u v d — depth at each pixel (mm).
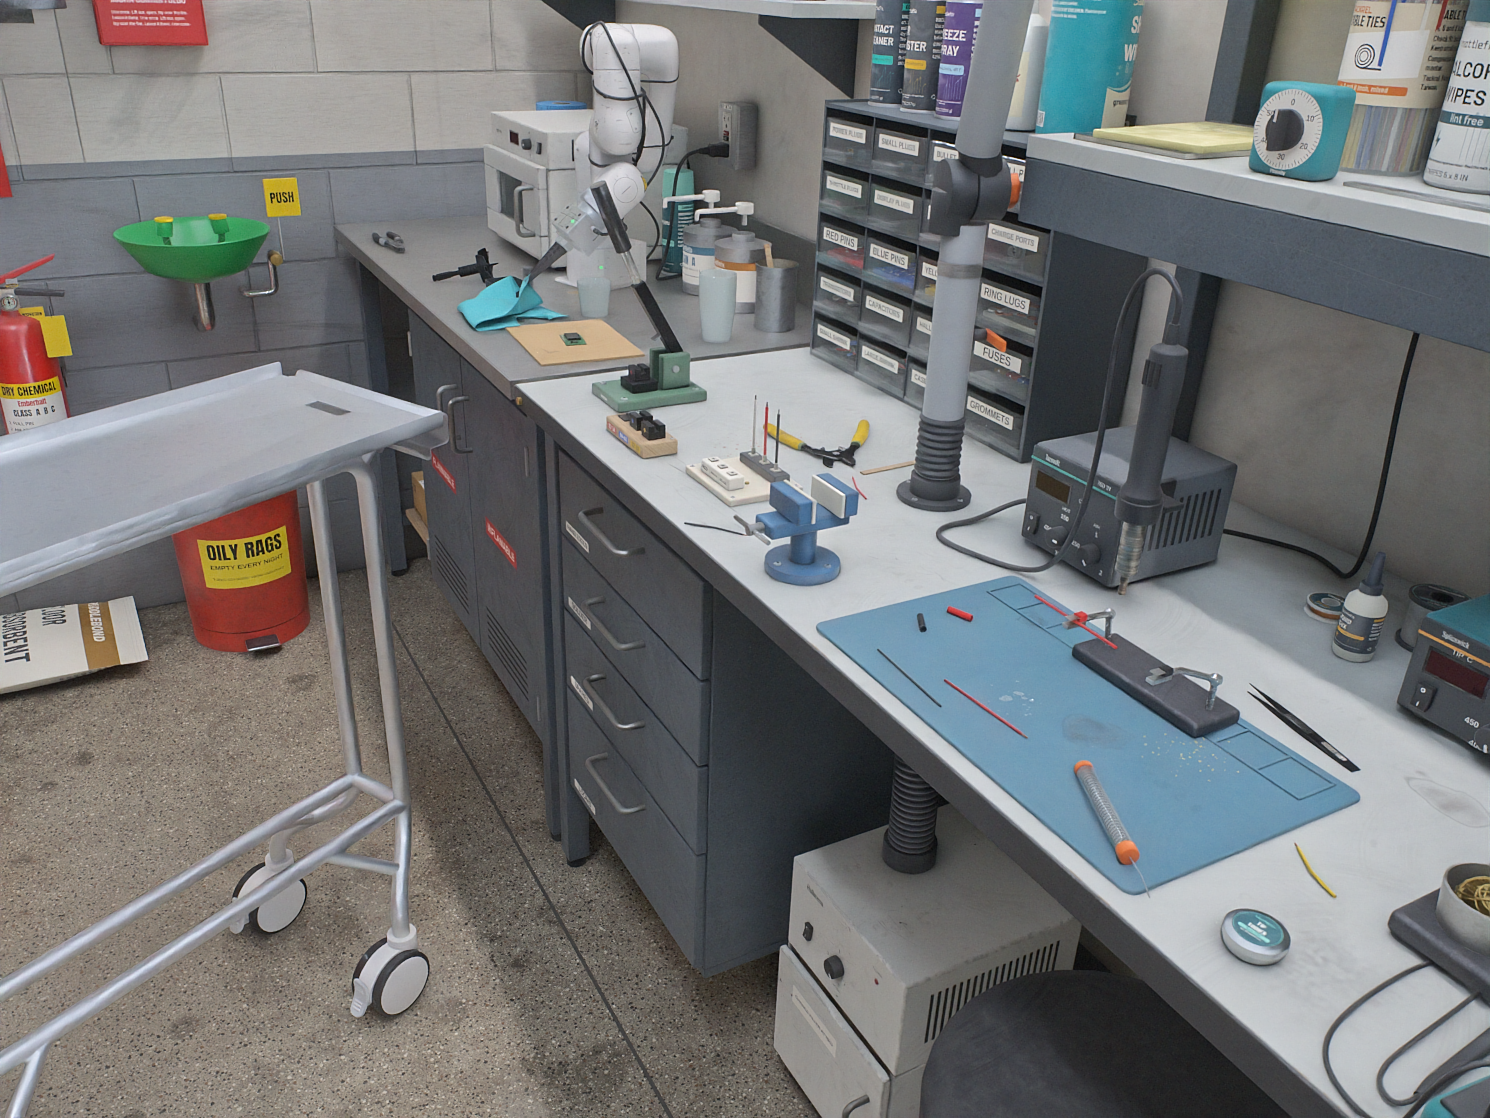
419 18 2716
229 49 2563
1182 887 845
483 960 1963
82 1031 1809
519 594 2129
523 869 2162
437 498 2547
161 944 1971
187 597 2778
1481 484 1209
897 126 1718
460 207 2929
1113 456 1263
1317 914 825
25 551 1231
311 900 2074
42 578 1306
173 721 2536
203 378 2806
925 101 1690
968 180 1262
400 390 3042
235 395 1677
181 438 1525
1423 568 1280
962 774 956
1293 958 787
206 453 1483
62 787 2327
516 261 2497
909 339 1722
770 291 2053
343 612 2975
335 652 1843
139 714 2555
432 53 2759
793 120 2193
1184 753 985
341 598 3039
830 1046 1589
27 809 2265
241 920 1951
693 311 2188
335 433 1559
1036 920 1521
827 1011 1578
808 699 1588
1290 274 1016
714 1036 1840
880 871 1594
